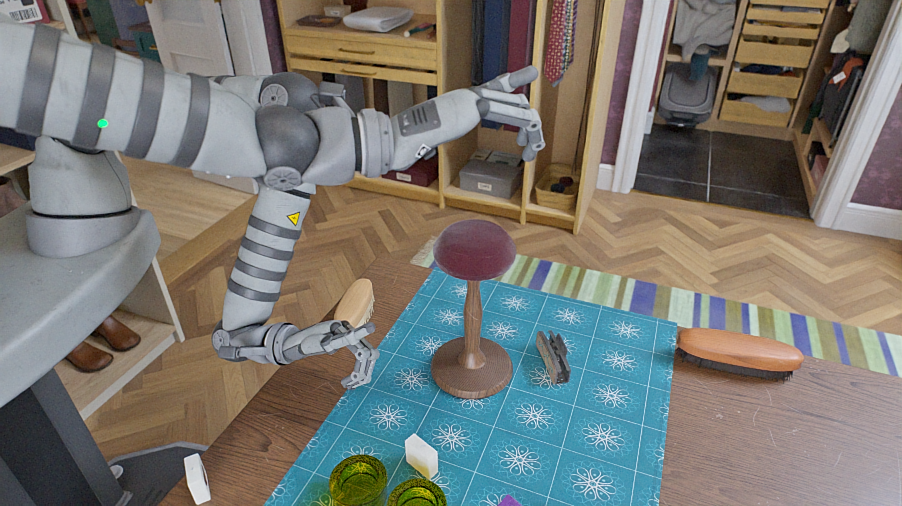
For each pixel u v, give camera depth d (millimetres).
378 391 894
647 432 826
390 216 3118
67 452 1235
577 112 3188
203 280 2642
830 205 2930
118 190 983
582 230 2986
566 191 3122
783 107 3817
